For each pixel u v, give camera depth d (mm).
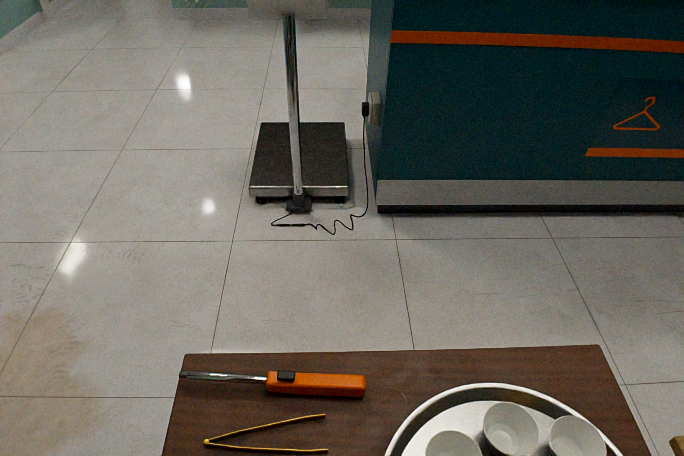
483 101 1422
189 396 552
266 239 1679
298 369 582
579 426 495
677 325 1432
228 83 2590
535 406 545
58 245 1632
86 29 3205
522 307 1477
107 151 2074
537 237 1719
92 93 2486
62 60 2809
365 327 1409
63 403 1201
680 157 1596
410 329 1407
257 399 551
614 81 1382
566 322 1436
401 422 535
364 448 512
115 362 1297
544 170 1624
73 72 2681
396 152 1549
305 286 1522
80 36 3106
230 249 1638
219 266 1578
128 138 2156
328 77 2669
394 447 497
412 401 554
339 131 2057
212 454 502
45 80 2602
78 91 2502
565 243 1699
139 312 1427
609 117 1471
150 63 2778
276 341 1366
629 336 1400
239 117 2314
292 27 1282
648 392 1261
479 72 1352
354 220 1765
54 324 1384
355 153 2098
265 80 2625
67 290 1483
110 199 1826
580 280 1566
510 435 514
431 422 533
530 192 1692
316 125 2090
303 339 1373
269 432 522
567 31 1269
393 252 1646
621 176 1654
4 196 1827
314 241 1677
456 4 1211
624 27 1262
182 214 1769
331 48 2989
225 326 1400
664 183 1680
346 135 2209
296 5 1239
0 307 1423
